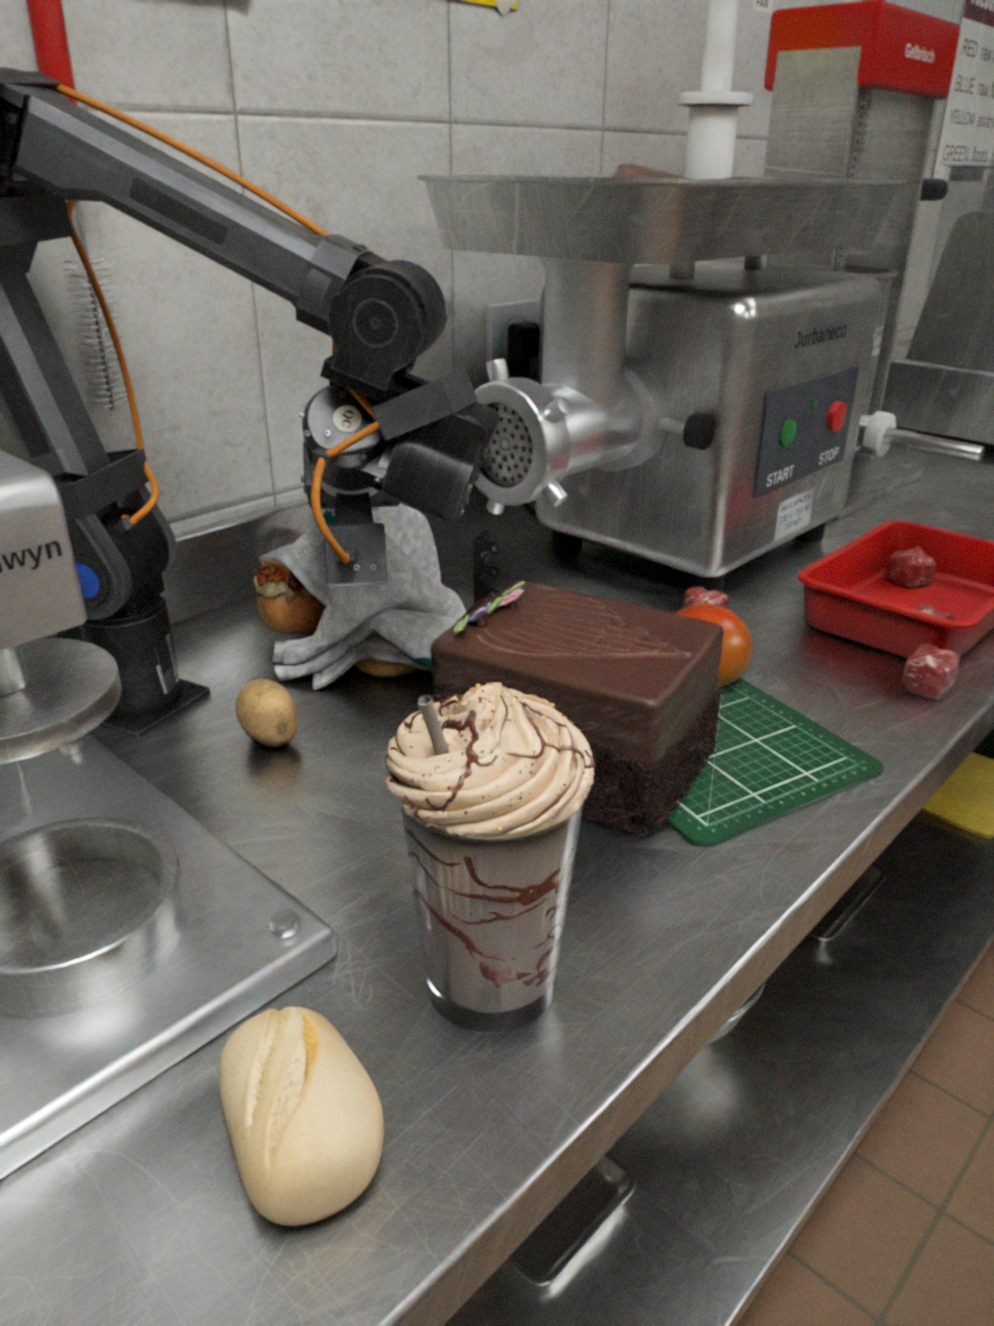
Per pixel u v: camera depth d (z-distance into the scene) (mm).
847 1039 1273
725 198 693
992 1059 1522
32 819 579
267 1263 365
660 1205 1067
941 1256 1240
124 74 706
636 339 865
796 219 782
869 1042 1269
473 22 918
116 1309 348
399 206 928
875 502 1206
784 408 878
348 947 516
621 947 517
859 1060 1243
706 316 809
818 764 670
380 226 920
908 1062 1244
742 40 1232
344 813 623
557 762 404
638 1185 1089
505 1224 390
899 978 1370
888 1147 1384
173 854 504
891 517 1155
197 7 727
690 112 929
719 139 923
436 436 586
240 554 906
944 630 780
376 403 603
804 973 1380
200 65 744
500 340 1075
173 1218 380
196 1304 351
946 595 934
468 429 581
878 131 1179
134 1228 376
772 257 1109
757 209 731
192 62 739
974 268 1345
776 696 762
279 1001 482
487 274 1042
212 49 747
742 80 1260
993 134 1919
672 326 835
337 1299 353
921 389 1445
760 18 1244
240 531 898
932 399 1439
